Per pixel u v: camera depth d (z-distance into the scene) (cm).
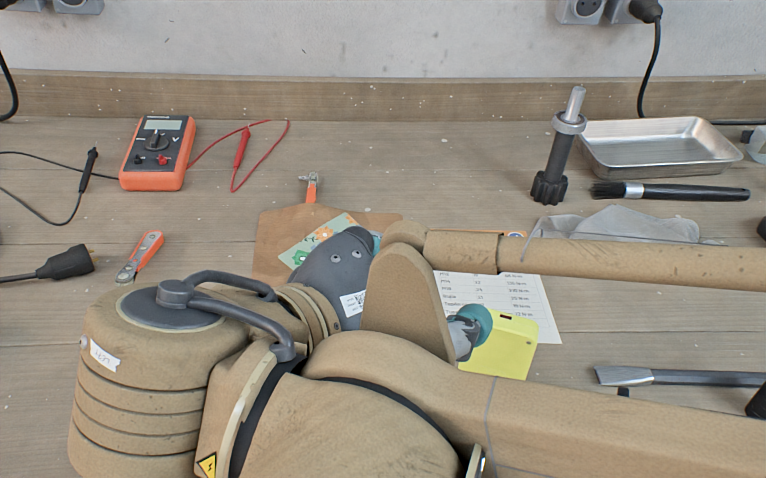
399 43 110.8
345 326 35.3
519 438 23.3
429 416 24.6
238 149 105.4
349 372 25.1
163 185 95.8
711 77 116.4
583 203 99.9
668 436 21.3
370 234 41.2
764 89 117.6
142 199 95.7
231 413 25.1
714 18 112.3
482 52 113.0
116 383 25.5
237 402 24.6
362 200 98.0
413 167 105.5
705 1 110.2
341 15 106.9
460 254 25.4
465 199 99.4
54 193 95.9
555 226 92.5
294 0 104.9
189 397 25.9
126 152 104.9
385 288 27.2
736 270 21.5
